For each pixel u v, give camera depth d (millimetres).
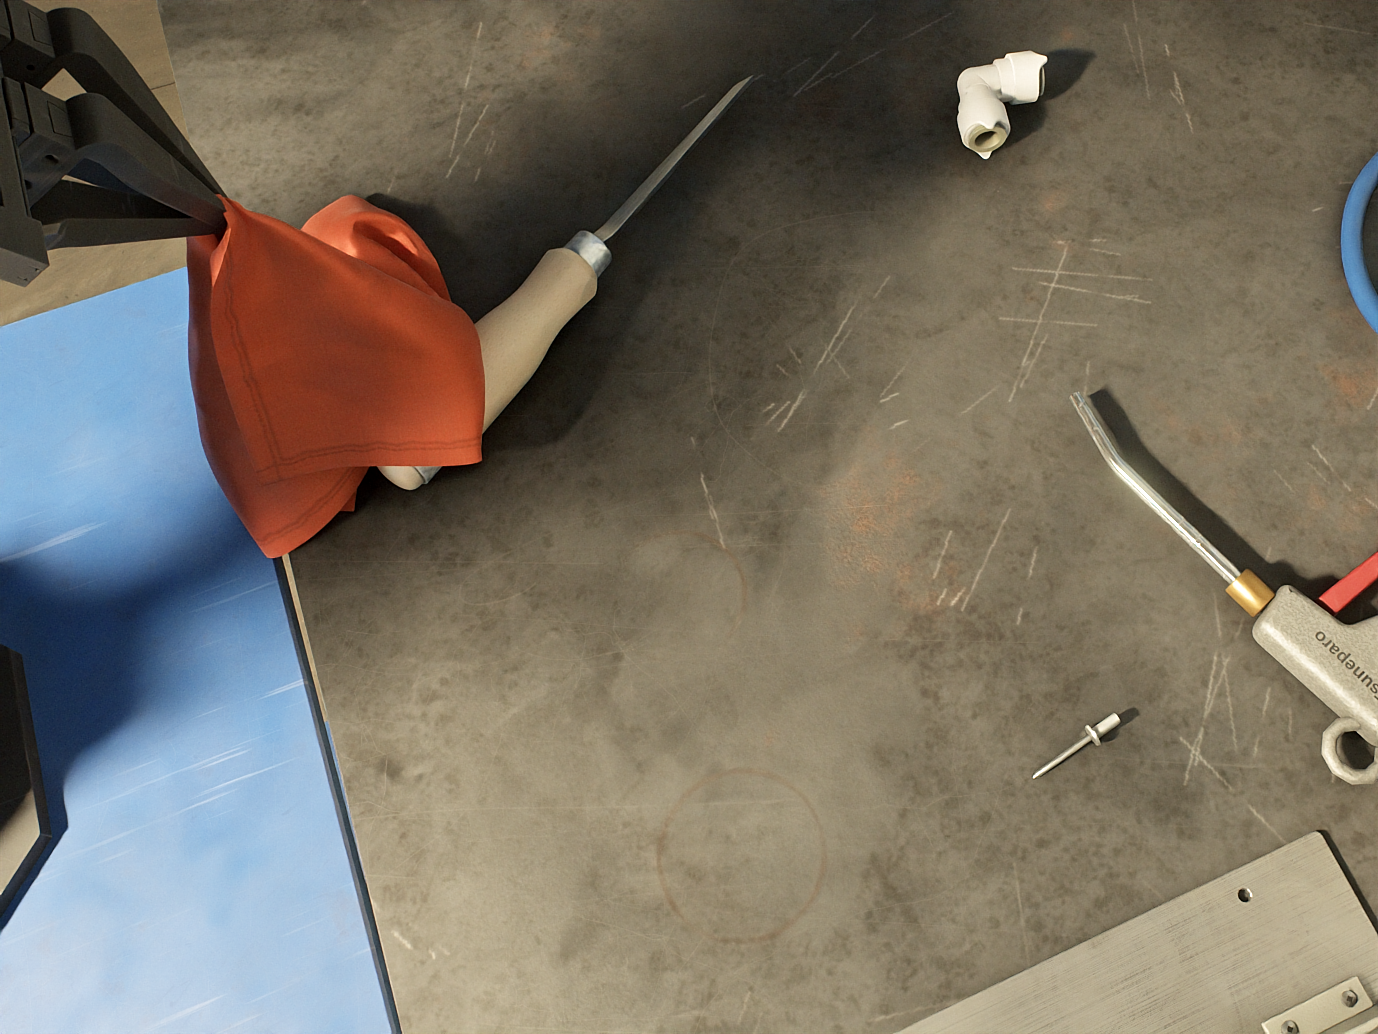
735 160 652
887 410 599
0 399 631
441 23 684
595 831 524
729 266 628
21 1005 526
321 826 554
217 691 577
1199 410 600
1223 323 619
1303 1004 496
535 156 652
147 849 550
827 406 599
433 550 570
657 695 546
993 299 622
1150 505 570
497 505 578
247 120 659
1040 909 514
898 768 535
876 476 586
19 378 636
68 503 611
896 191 646
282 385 514
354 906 542
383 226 614
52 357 641
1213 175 652
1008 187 648
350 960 534
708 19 687
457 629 556
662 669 550
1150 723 543
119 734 569
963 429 595
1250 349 613
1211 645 557
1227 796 532
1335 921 510
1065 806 530
